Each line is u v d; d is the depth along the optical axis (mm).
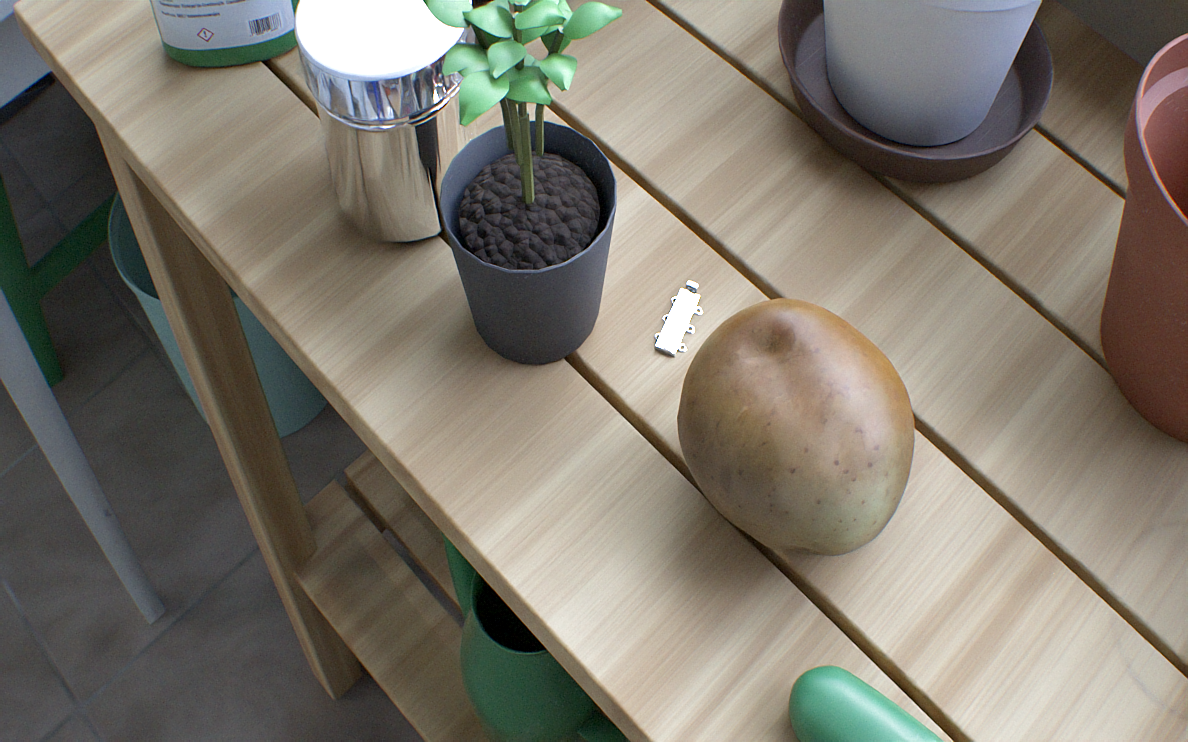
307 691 1327
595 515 513
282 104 631
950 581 496
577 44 649
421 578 1393
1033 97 611
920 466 523
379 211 564
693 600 494
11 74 871
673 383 544
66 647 1349
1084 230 586
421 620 1096
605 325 560
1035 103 601
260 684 1330
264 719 1311
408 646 1084
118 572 1270
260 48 637
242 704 1319
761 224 588
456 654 1080
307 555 1125
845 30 575
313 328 561
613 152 612
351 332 559
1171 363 493
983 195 597
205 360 885
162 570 1398
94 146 1729
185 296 835
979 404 538
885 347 553
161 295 860
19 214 1669
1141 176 458
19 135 1745
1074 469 521
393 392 543
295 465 1466
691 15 659
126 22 667
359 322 562
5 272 1397
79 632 1358
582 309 528
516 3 450
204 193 602
